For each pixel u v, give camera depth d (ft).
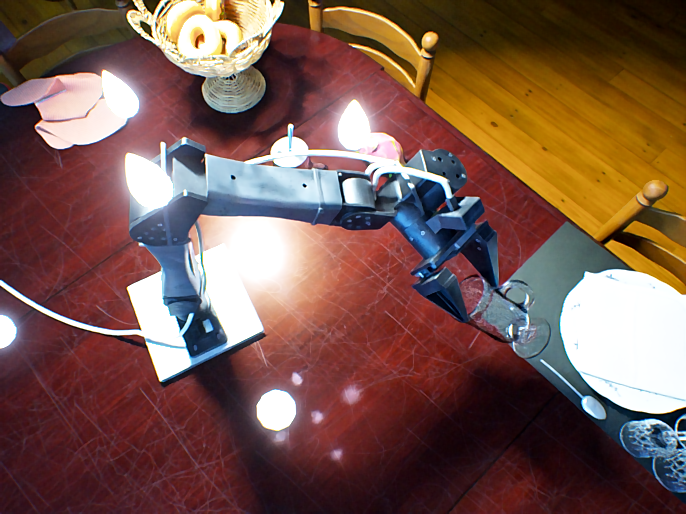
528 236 3.228
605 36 7.414
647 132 6.632
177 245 1.985
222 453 2.690
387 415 2.760
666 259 3.420
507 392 2.803
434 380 2.839
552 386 2.813
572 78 7.070
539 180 6.336
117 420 2.775
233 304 3.005
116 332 2.953
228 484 2.624
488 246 2.177
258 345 2.946
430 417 2.752
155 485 2.629
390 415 2.760
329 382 2.844
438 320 2.993
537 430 2.713
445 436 2.707
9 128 3.694
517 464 2.641
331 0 7.870
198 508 2.578
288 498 2.590
